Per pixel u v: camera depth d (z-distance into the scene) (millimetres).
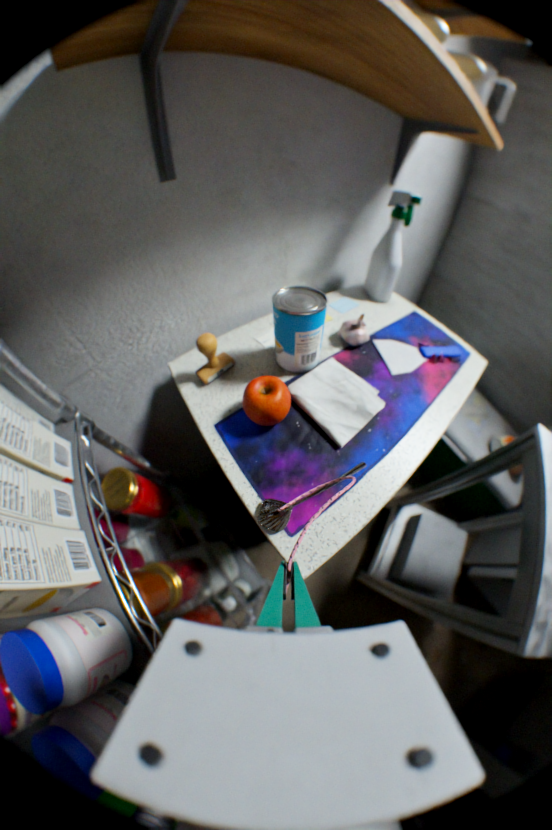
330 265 457
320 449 275
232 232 274
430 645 557
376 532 869
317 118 165
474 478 436
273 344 374
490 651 466
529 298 501
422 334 421
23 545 73
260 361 353
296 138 187
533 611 115
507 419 821
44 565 82
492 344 739
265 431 285
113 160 102
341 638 53
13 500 86
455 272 713
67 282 165
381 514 913
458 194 467
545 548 154
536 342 554
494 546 639
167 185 165
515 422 783
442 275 777
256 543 836
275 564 792
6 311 117
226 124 133
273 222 298
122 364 309
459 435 718
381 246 389
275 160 207
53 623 59
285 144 190
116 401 345
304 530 135
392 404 316
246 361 352
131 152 107
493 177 336
